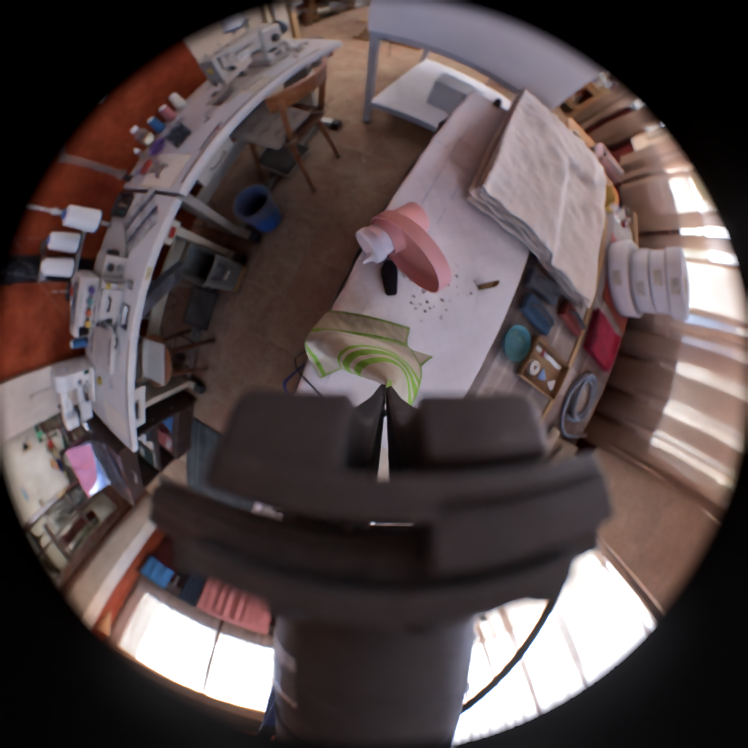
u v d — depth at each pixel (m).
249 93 0.277
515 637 0.305
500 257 0.428
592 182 0.311
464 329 0.465
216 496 1.588
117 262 0.366
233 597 1.421
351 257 1.207
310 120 0.580
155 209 0.382
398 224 0.275
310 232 1.144
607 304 0.495
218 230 1.063
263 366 1.331
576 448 0.611
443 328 0.461
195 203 0.606
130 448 0.605
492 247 0.420
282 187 1.036
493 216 0.386
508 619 0.411
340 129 0.925
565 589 0.327
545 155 0.299
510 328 0.467
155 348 0.792
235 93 0.259
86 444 0.443
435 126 0.776
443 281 0.304
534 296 0.446
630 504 0.308
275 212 0.985
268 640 1.118
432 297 0.442
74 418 0.363
